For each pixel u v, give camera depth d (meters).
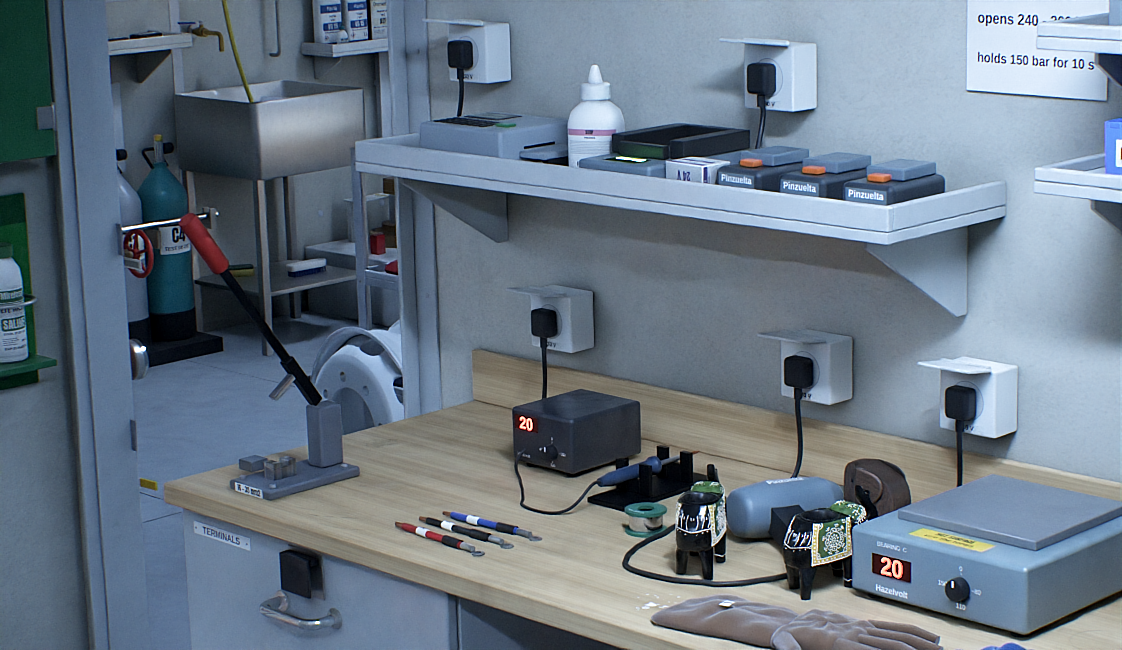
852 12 3.006
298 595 3.105
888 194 2.774
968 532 2.635
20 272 4.375
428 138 3.326
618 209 3.367
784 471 3.209
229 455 6.766
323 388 6.061
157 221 7.829
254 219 8.470
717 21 3.170
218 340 8.056
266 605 3.094
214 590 3.243
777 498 2.892
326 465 3.239
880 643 2.491
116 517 4.516
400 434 3.457
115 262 4.431
